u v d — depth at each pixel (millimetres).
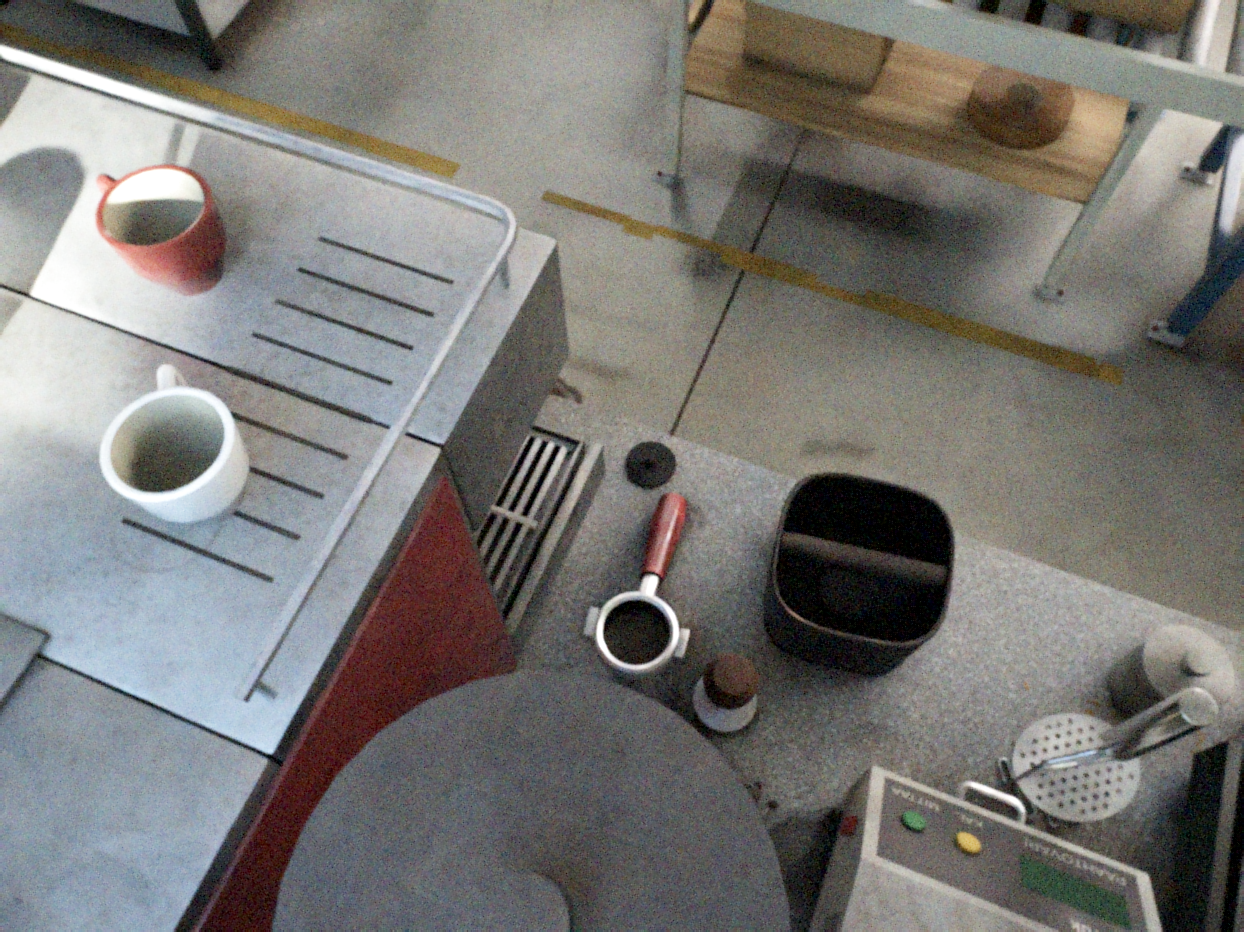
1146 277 2260
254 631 486
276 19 2671
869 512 929
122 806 449
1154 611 937
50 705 470
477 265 589
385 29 2652
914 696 901
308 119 2500
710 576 955
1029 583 950
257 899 489
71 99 653
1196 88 1696
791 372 2148
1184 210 2350
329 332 567
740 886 345
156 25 2602
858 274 2269
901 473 2035
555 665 916
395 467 527
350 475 525
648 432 1028
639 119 2496
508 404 611
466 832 350
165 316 573
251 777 454
